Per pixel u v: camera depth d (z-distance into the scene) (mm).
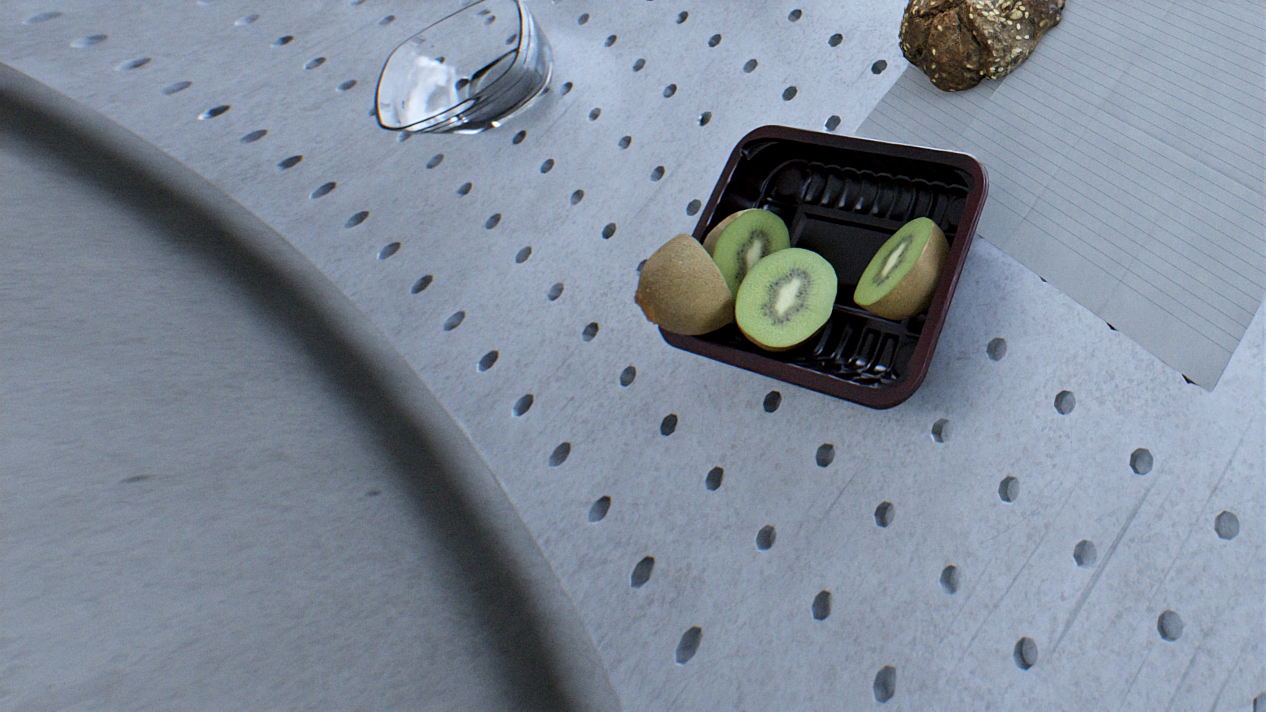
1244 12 514
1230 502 376
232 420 530
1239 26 510
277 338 598
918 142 525
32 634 431
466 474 542
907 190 505
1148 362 419
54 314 584
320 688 425
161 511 478
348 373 586
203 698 417
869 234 499
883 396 405
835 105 559
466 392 513
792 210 522
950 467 416
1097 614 365
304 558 468
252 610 445
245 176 663
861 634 385
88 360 554
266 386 558
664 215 547
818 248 503
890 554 401
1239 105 481
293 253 695
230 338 589
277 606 448
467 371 522
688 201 548
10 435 507
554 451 478
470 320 542
